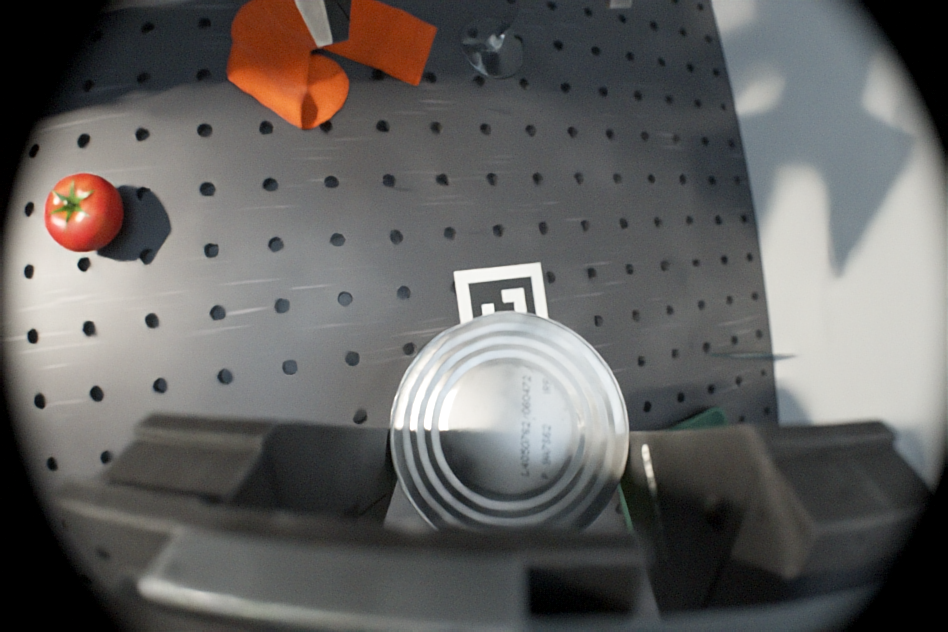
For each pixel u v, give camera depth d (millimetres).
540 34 443
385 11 383
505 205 417
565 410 134
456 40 409
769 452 59
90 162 295
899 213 376
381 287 372
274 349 339
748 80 518
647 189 479
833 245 450
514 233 419
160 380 318
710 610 71
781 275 518
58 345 282
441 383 138
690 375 487
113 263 300
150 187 312
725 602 66
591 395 135
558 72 447
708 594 72
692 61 521
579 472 129
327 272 357
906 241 373
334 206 362
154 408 306
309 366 348
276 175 346
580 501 127
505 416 134
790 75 463
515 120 426
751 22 495
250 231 337
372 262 370
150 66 313
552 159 438
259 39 339
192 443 65
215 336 325
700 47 529
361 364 362
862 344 430
